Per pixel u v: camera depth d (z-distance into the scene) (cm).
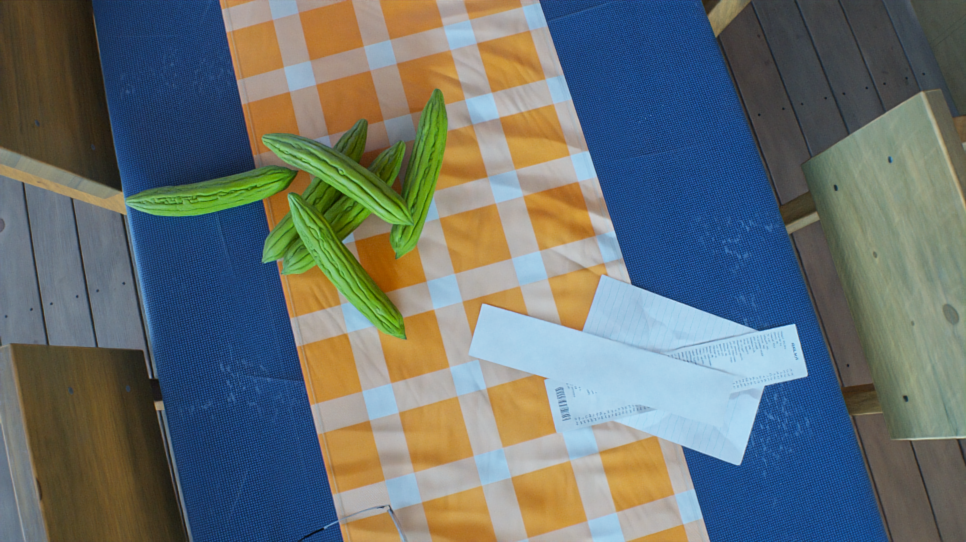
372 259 82.8
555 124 85.7
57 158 85.1
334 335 81.3
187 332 81.3
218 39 87.8
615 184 84.5
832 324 159.0
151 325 81.4
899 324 85.9
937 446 154.3
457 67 86.9
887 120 81.4
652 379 80.3
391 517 77.9
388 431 79.5
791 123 167.3
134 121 85.6
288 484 78.6
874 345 90.7
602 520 77.8
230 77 86.9
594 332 81.3
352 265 77.7
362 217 81.2
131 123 85.6
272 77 86.8
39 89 85.2
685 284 82.4
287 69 86.9
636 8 88.4
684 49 87.2
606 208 83.9
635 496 78.3
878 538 77.1
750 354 80.9
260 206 84.0
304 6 88.4
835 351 158.0
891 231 84.3
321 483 78.6
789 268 82.4
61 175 86.5
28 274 161.1
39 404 72.5
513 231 83.4
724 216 83.7
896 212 83.0
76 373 79.4
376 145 85.2
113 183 95.2
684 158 85.0
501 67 86.9
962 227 74.6
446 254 82.9
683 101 86.2
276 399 80.2
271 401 80.2
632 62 87.2
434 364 80.8
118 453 82.0
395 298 82.1
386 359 80.9
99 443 79.4
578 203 84.0
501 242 83.2
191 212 81.5
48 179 86.5
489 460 79.0
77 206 164.0
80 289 160.5
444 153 85.0
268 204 84.0
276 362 80.9
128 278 161.0
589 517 77.9
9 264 161.5
